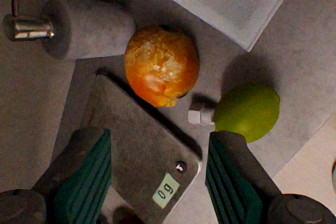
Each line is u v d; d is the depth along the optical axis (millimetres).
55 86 447
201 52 310
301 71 255
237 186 68
